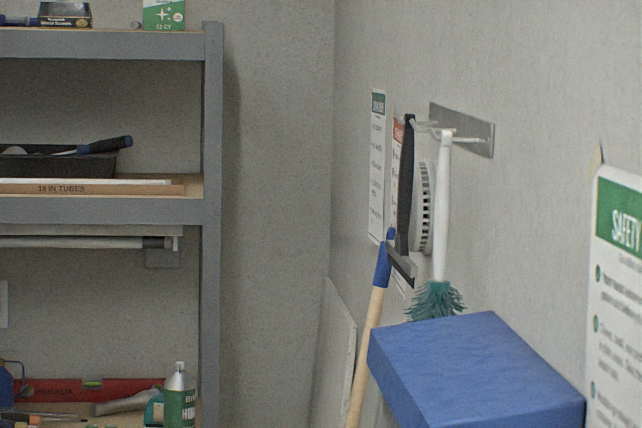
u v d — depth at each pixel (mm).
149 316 3736
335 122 3646
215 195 3209
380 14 2847
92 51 3155
